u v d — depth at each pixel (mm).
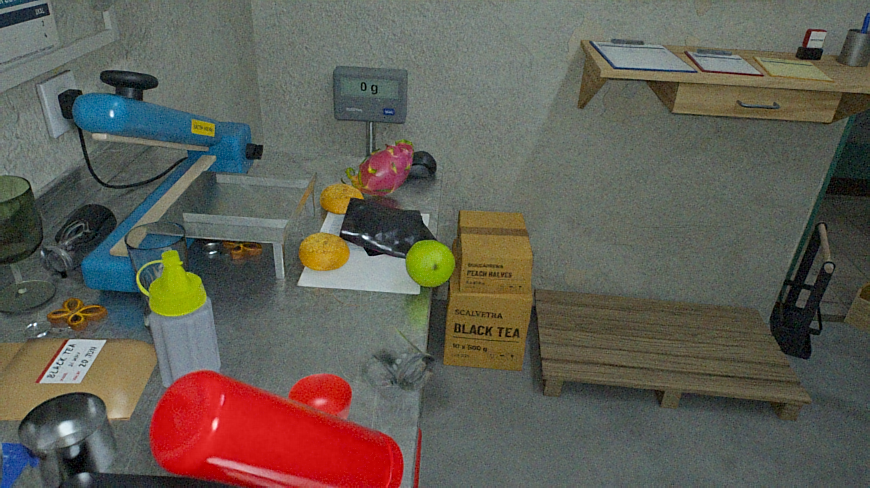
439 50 1891
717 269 2213
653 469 1707
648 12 1803
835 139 1956
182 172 1037
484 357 2001
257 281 870
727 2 1777
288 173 1183
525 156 2044
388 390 698
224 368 717
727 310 2213
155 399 670
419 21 1852
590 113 1960
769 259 2181
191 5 1447
